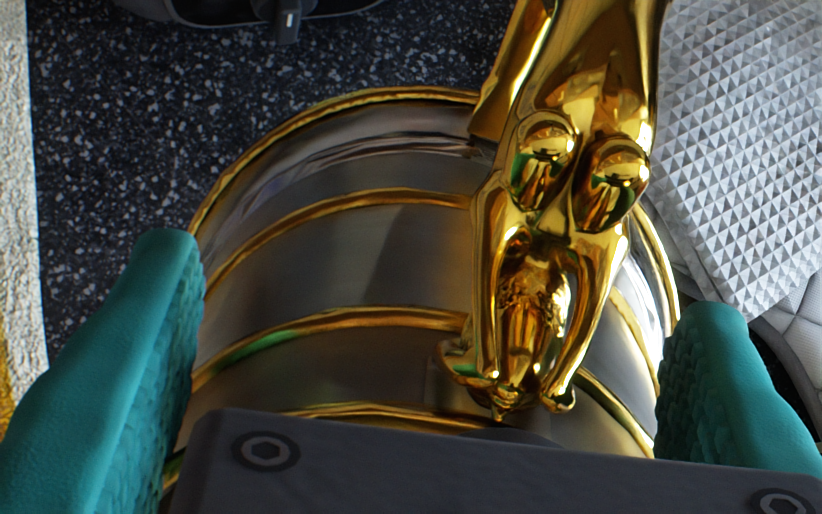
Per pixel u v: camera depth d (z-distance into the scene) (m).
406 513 0.055
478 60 0.547
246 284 0.188
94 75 0.479
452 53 0.542
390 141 0.225
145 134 0.485
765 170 0.556
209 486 0.053
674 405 0.160
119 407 0.111
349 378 0.149
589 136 0.143
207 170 0.493
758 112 0.558
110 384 0.113
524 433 0.068
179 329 0.134
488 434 0.067
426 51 0.538
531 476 0.060
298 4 0.467
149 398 0.119
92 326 0.121
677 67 0.551
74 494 0.098
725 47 0.556
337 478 0.056
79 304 0.464
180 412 0.143
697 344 0.153
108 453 0.105
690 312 0.161
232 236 0.221
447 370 0.135
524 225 0.142
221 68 0.501
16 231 0.451
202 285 0.150
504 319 0.140
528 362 0.137
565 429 0.156
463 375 0.132
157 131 0.487
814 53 0.580
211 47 0.501
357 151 0.224
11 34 0.460
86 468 0.102
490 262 0.138
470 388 0.139
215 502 0.052
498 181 0.142
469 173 0.221
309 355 0.155
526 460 0.061
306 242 0.192
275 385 0.149
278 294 0.176
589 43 0.146
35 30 0.471
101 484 0.102
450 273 0.181
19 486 0.097
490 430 0.068
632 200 0.142
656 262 0.256
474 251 0.139
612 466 0.062
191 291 0.141
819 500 0.064
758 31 0.565
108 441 0.106
